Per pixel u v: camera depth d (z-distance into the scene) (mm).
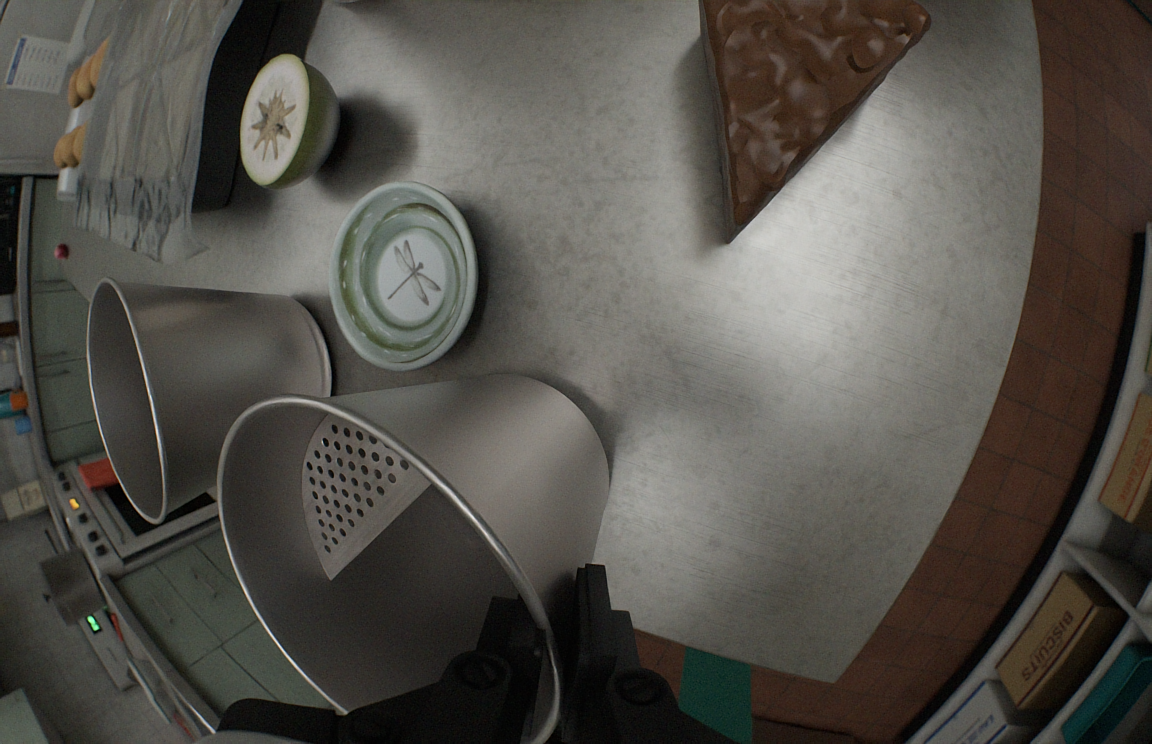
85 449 1413
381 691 132
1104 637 393
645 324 189
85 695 775
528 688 73
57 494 1079
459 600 184
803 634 183
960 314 138
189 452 153
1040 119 102
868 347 157
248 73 242
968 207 129
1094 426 625
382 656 146
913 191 138
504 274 209
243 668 920
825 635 179
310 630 138
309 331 238
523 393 167
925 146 132
